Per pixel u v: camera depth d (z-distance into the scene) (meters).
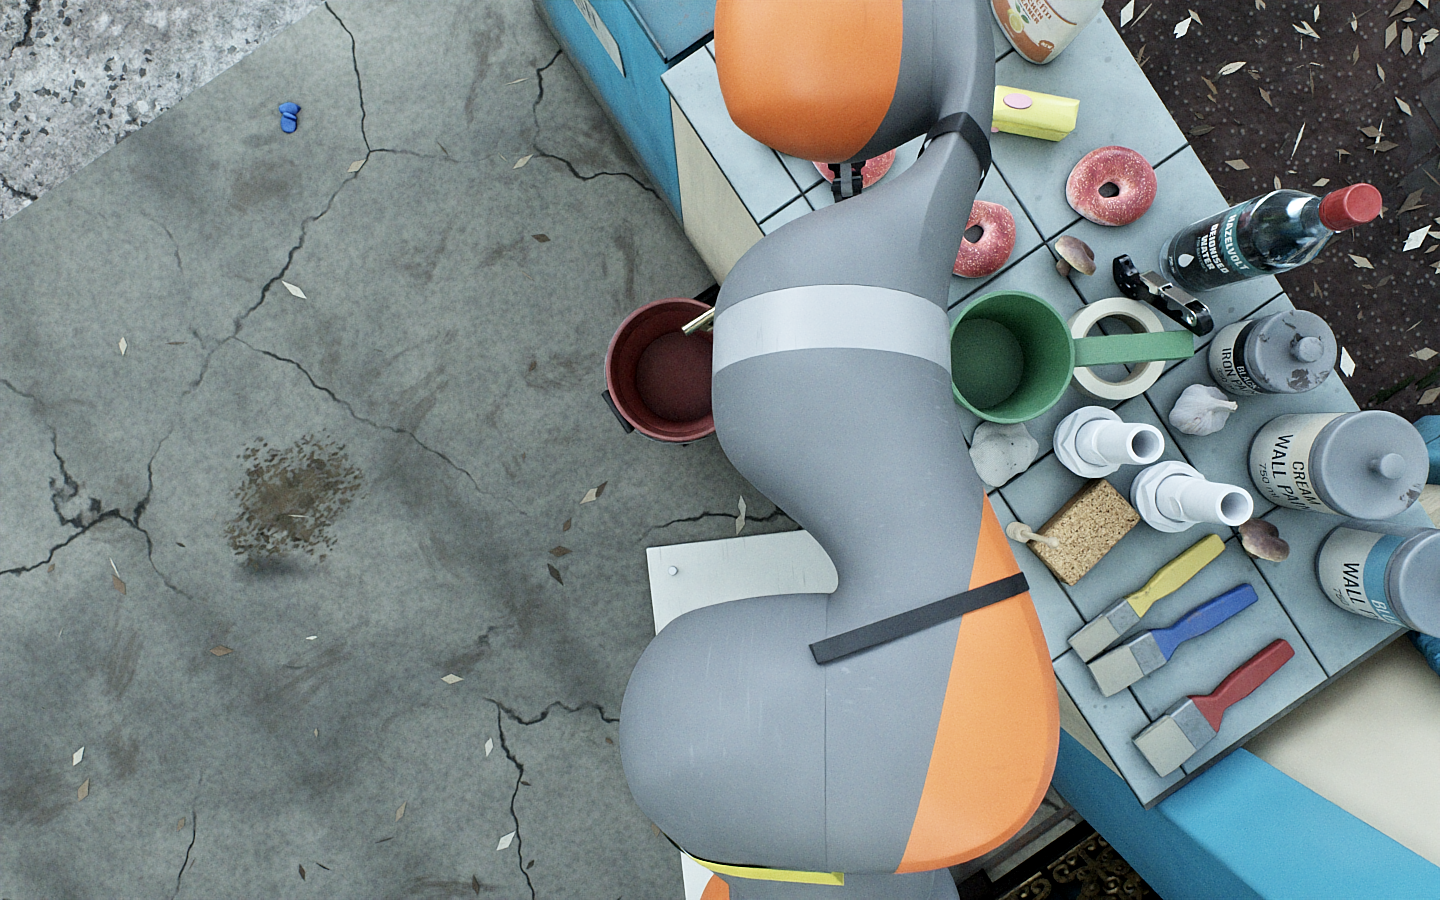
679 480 1.725
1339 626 0.943
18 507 1.703
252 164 1.696
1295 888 0.755
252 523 1.711
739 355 0.430
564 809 1.735
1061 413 0.933
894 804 0.363
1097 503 0.906
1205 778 0.940
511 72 1.701
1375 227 1.346
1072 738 1.175
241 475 1.709
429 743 1.728
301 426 1.709
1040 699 0.380
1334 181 1.344
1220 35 1.335
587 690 1.731
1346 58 1.338
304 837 1.727
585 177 1.708
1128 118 0.927
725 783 0.375
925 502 0.393
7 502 1.702
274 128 1.695
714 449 1.724
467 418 1.714
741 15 0.444
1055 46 0.872
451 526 1.719
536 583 1.724
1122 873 1.493
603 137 1.707
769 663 0.386
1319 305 1.346
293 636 1.718
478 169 1.704
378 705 1.724
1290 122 1.339
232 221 1.697
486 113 1.702
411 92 1.699
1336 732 0.952
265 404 1.706
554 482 1.720
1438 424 1.306
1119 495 0.907
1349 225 0.695
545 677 1.729
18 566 1.705
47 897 1.720
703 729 0.380
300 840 1.727
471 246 1.707
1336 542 0.918
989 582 0.388
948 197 0.442
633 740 0.406
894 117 0.479
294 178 1.698
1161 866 1.154
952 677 0.372
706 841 0.407
